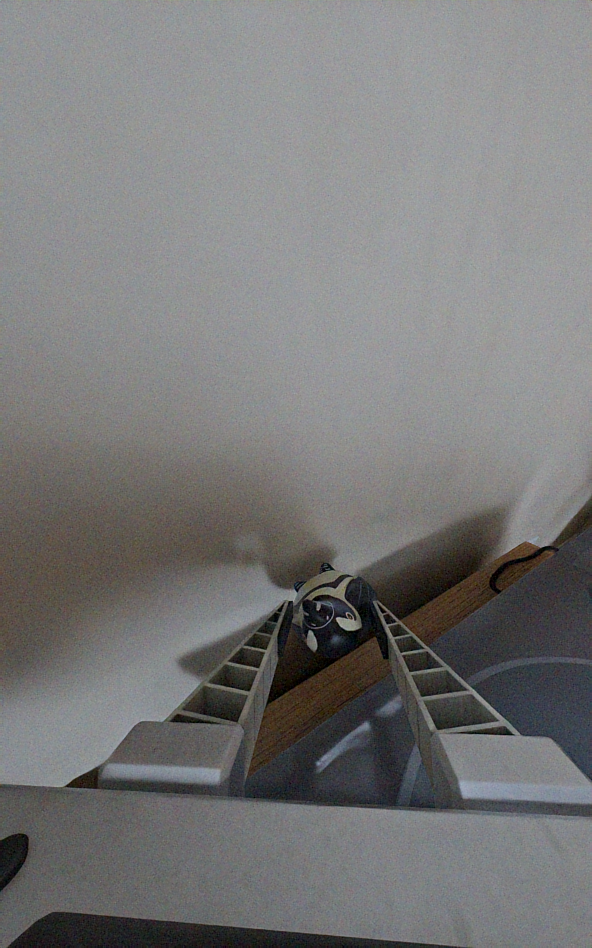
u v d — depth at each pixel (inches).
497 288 5.43
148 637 5.97
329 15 2.53
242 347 3.72
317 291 3.80
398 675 3.25
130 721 7.47
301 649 10.75
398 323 4.74
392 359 5.10
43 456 3.29
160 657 6.57
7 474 3.21
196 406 3.84
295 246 3.39
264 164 2.86
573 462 15.64
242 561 6.13
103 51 2.09
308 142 2.93
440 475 8.54
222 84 2.45
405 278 4.34
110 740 7.49
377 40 2.77
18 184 2.22
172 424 3.81
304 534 6.73
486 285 5.25
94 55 2.08
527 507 16.07
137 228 2.67
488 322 5.84
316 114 2.85
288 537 6.48
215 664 8.06
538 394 8.83
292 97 2.70
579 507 25.67
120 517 4.18
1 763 5.85
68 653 5.12
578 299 7.02
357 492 6.86
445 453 7.96
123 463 3.78
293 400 4.55
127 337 3.07
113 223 2.58
